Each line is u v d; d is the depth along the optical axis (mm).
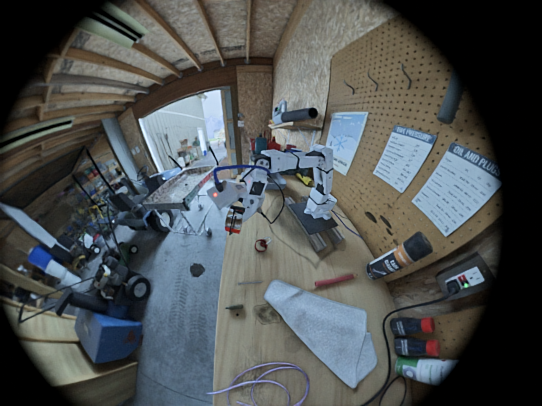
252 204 201
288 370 66
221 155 5499
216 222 1560
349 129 244
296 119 511
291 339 120
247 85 964
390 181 142
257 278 236
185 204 711
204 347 454
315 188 271
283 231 339
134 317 493
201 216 1677
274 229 348
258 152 945
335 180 430
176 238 1355
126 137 1258
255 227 359
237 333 141
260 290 213
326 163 164
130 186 2103
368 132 166
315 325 127
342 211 394
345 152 315
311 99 394
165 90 809
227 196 141
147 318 539
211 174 1165
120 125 976
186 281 923
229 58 539
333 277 205
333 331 103
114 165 3716
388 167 138
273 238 322
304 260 258
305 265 247
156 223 1157
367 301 123
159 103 974
